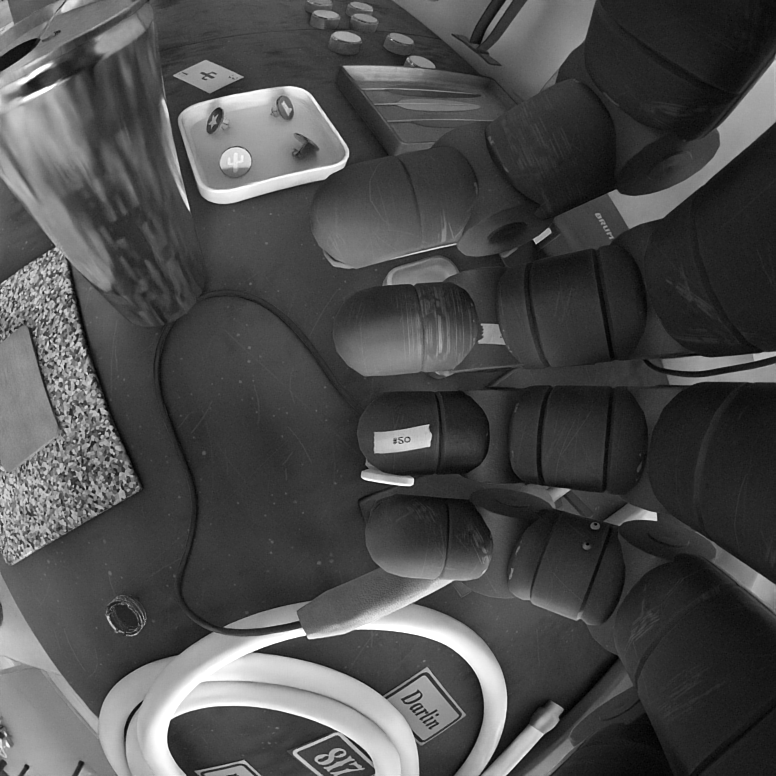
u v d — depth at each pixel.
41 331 0.134
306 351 0.190
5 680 0.461
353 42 0.237
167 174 0.085
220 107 0.173
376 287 0.081
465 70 0.309
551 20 0.199
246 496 0.167
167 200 0.093
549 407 0.078
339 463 0.186
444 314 0.076
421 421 0.087
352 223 0.054
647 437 0.061
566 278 0.062
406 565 0.080
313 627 0.117
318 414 0.187
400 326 0.076
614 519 0.232
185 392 0.166
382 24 0.288
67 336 0.141
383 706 0.150
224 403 0.172
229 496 0.164
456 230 0.059
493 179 0.052
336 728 0.133
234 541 0.161
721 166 0.163
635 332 0.055
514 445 0.082
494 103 0.300
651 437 0.057
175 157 0.088
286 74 0.223
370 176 0.052
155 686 0.104
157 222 0.095
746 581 0.101
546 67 0.248
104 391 0.150
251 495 0.168
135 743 0.095
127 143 0.059
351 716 0.139
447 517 0.084
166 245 0.109
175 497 0.155
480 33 0.242
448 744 0.170
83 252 0.081
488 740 0.164
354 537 0.181
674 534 0.059
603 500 0.247
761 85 0.079
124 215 0.078
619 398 0.068
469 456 0.087
